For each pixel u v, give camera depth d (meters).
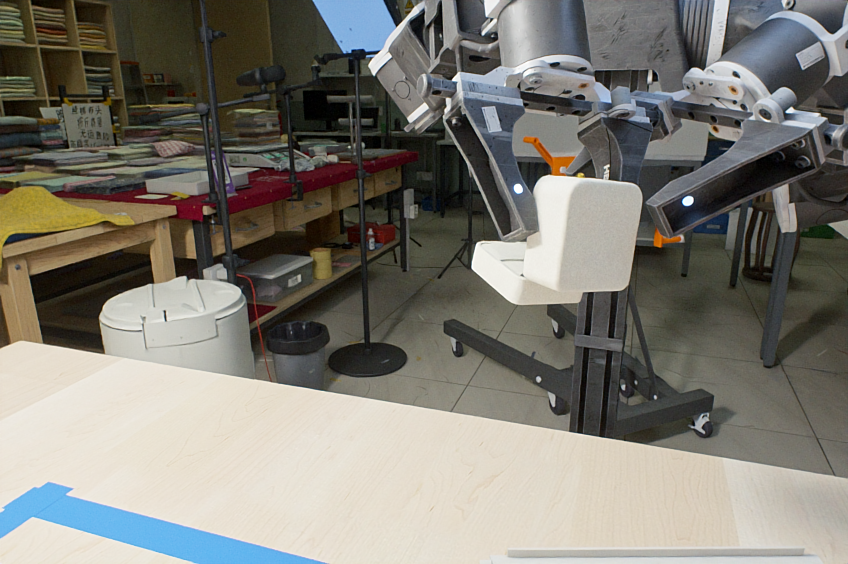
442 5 0.477
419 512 0.469
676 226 0.353
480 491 0.493
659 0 0.643
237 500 0.485
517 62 0.372
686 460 0.533
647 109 0.419
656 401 1.962
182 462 0.536
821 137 0.321
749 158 0.325
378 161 3.239
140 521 0.461
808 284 3.638
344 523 0.458
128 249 2.262
